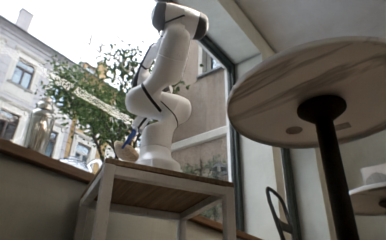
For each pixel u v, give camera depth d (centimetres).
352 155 420.1
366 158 408.6
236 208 281.3
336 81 99.5
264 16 342.2
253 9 334.9
